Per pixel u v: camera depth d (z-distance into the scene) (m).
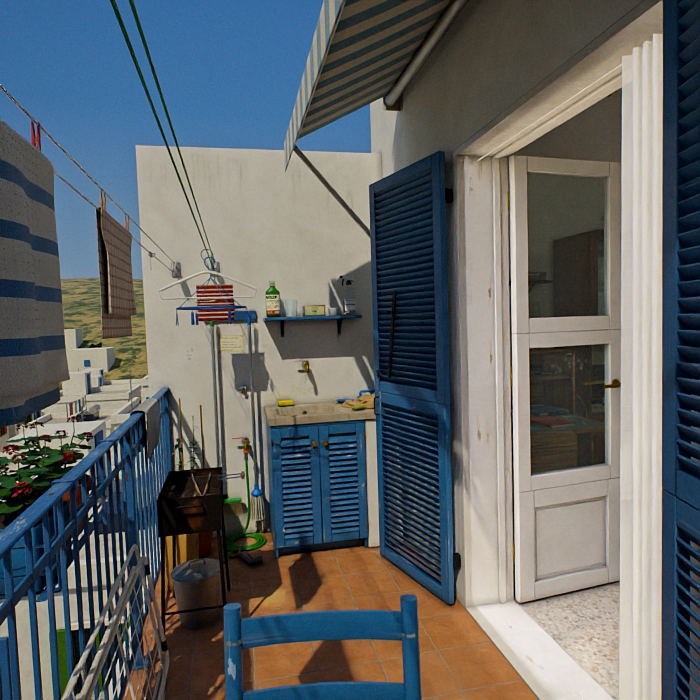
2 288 0.805
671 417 1.179
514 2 1.887
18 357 0.827
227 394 3.466
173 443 3.411
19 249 0.834
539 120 2.017
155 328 3.353
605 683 2.000
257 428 3.518
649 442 1.447
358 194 3.579
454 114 2.421
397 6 1.937
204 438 3.450
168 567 2.791
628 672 1.573
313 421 3.116
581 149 3.908
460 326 2.462
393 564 3.025
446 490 2.525
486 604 2.563
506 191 2.476
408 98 3.015
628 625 1.563
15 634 1.023
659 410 1.408
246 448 3.397
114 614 1.602
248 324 3.391
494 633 2.329
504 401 2.528
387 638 0.975
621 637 1.568
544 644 2.240
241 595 2.735
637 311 1.460
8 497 1.438
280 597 2.702
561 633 2.321
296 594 2.727
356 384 3.643
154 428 2.630
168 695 2.013
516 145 2.266
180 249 3.360
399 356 2.856
